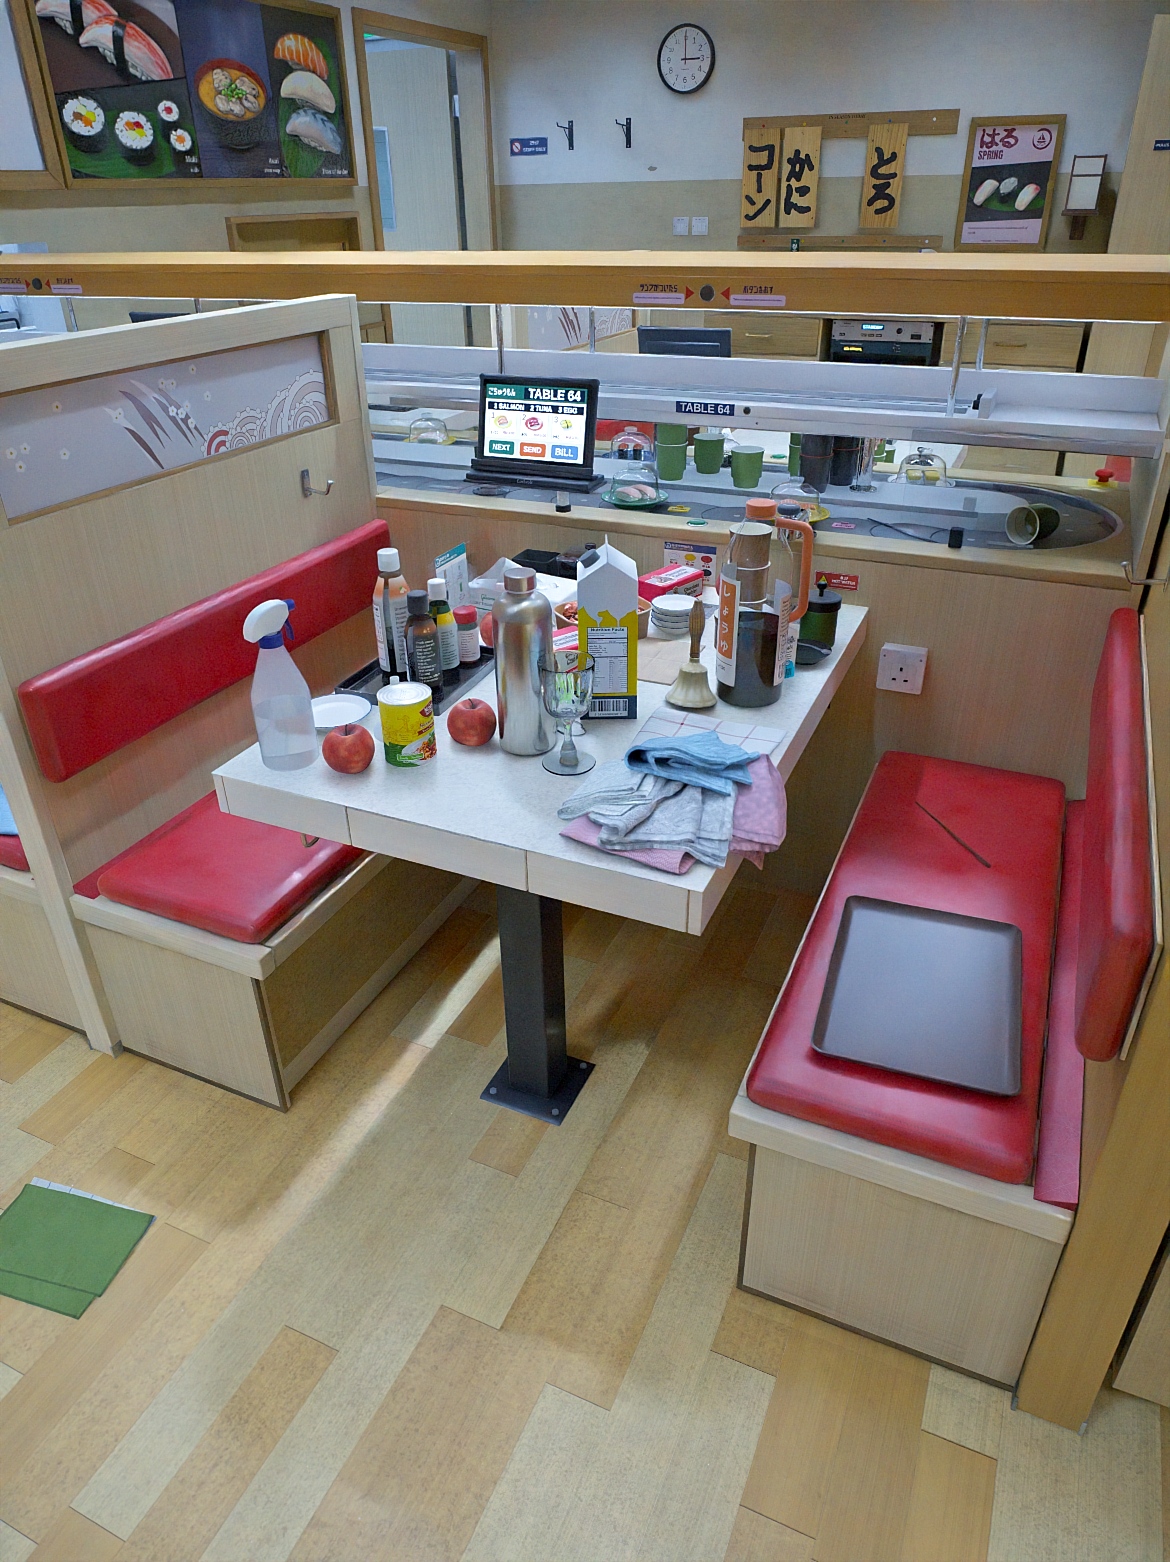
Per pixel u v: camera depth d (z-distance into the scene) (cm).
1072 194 468.0
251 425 199.5
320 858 177.8
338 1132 178.5
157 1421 136.4
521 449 204.0
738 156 532.1
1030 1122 125.0
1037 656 190.4
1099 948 105.1
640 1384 139.6
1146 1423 133.6
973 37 469.4
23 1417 137.0
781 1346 143.9
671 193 553.7
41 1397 139.3
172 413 181.3
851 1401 137.0
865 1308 141.8
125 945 178.8
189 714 195.8
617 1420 135.6
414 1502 127.3
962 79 478.3
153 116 370.1
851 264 190.4
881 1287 138.5
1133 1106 106.7
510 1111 182.0
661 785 130.8
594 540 217.5
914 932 155.8
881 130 498.0
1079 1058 138.4
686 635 188.6
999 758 202.4
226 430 193.8
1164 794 119.9
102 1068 192.7
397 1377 141.1
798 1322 146.9
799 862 233.0
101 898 177.0
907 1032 137.5
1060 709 193.0
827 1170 132.6
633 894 124.4
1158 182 423.2
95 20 342.1
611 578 148.3
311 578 212.4
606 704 158.0
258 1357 143.8
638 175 556.4
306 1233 161.1
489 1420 135.9
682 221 557.0
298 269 229.5
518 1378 140.7
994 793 191.6
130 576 176.7
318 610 216.7
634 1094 184.8
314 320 206.1
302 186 442.6
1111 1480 127.7
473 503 227.8
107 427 169.5
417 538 236.0
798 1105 129.7
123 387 170.9
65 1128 180.3
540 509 222.4
